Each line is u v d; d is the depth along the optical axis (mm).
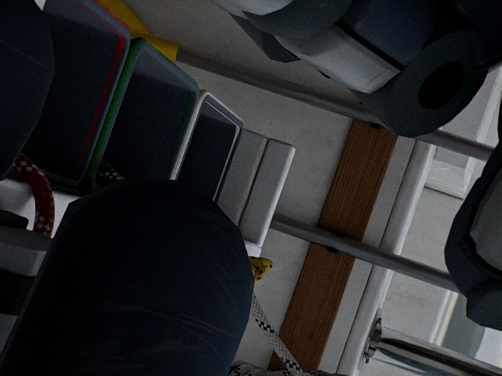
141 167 1133
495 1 157
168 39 2373
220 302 83
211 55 2323
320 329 2278
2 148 81
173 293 81
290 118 2329
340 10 142
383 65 151
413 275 2233
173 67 1023
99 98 894
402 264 2233
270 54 171
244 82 2307
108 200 84
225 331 83
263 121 2336
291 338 2285
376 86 155
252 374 1221
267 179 1491
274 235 2317
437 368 2302
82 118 895
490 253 161
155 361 79
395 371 3159
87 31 895
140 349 79
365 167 2288
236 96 2346
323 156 2315
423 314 3160
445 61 156
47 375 79
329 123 2317
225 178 1366
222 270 83
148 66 1039
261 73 2299
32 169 699
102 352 79
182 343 81
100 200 85
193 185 1370
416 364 2310
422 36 152
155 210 83
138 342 79
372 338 2317
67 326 80
